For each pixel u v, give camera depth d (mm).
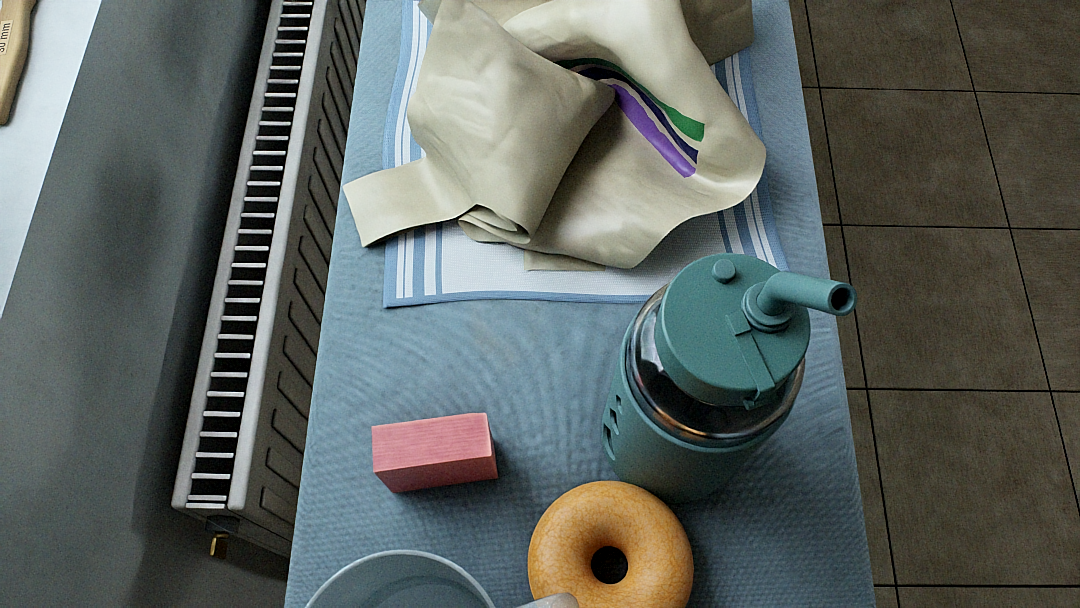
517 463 505
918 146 1657
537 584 442
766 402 332
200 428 645
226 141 798
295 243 741
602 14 547
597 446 510
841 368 536
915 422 1418
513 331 542
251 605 885
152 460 654
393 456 446
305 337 767
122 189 601
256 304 766
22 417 487
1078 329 1490
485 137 509
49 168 510
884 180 1623
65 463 532
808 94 1710
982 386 1445
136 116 619
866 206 1598
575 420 517
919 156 1647
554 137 519
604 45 554
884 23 1792
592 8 550
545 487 499
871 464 1387
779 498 497
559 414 518
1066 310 1506
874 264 1545
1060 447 1399
